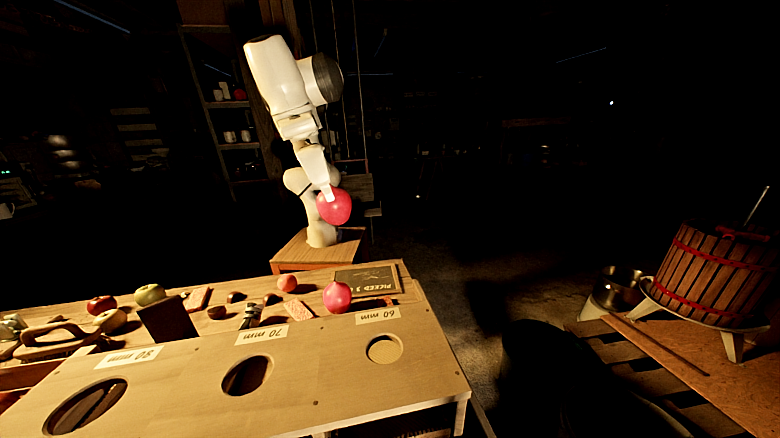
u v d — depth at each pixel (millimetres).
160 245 3100
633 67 4733
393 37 4275
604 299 1465
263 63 431
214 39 2111
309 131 489
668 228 2888
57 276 2016
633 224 3033
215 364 404
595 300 1527
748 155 3130
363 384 362
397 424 428
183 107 5078
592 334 1234
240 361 410
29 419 338
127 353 432
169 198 3751
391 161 7535
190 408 342
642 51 4567
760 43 3170
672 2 3245
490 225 3205
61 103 2842
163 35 2452
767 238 952
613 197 4026
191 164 3926
